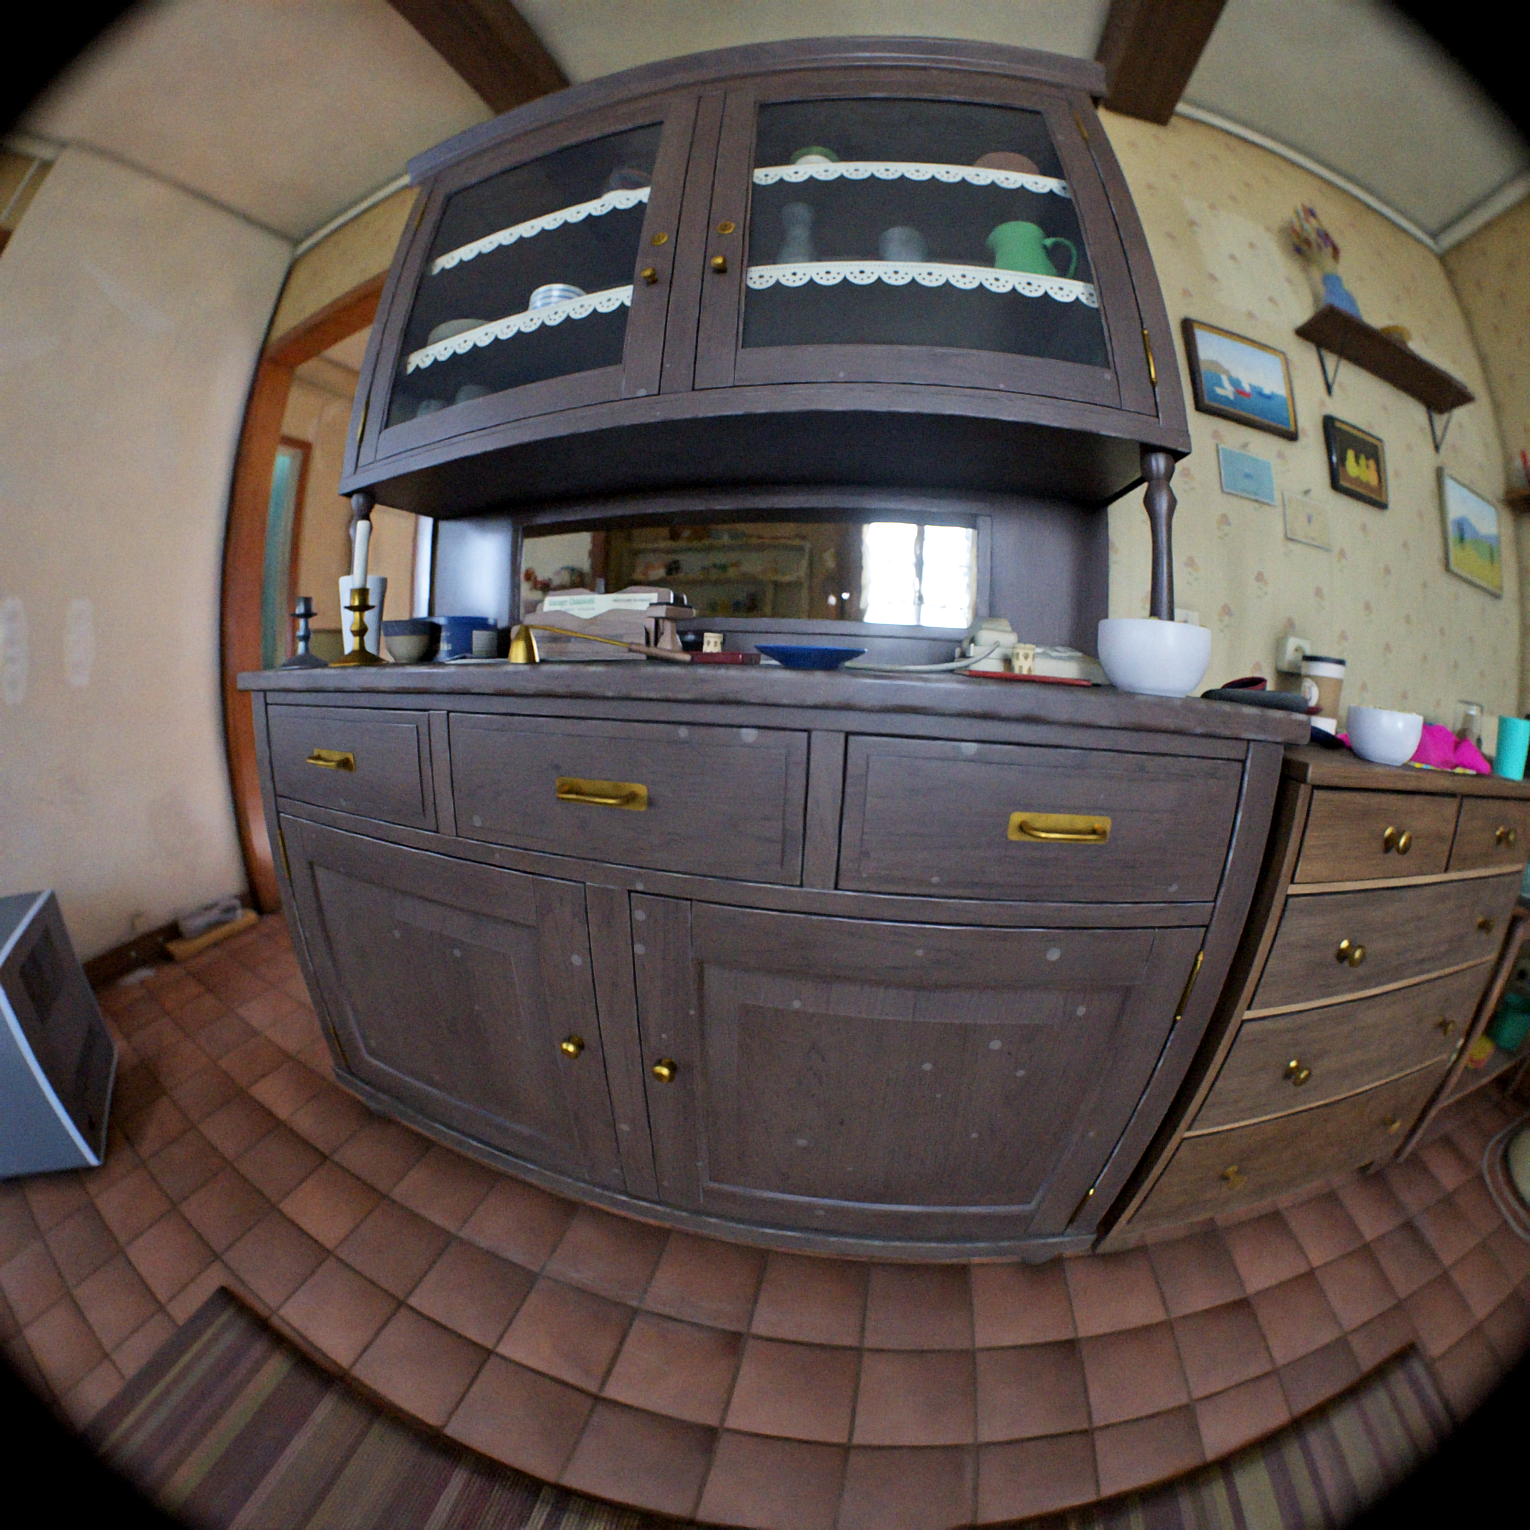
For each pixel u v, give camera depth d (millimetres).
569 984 569
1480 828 316
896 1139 528
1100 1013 463
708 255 552
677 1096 570
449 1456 185
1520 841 282
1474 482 476
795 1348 454
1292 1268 328
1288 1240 387
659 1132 588
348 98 455
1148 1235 538
